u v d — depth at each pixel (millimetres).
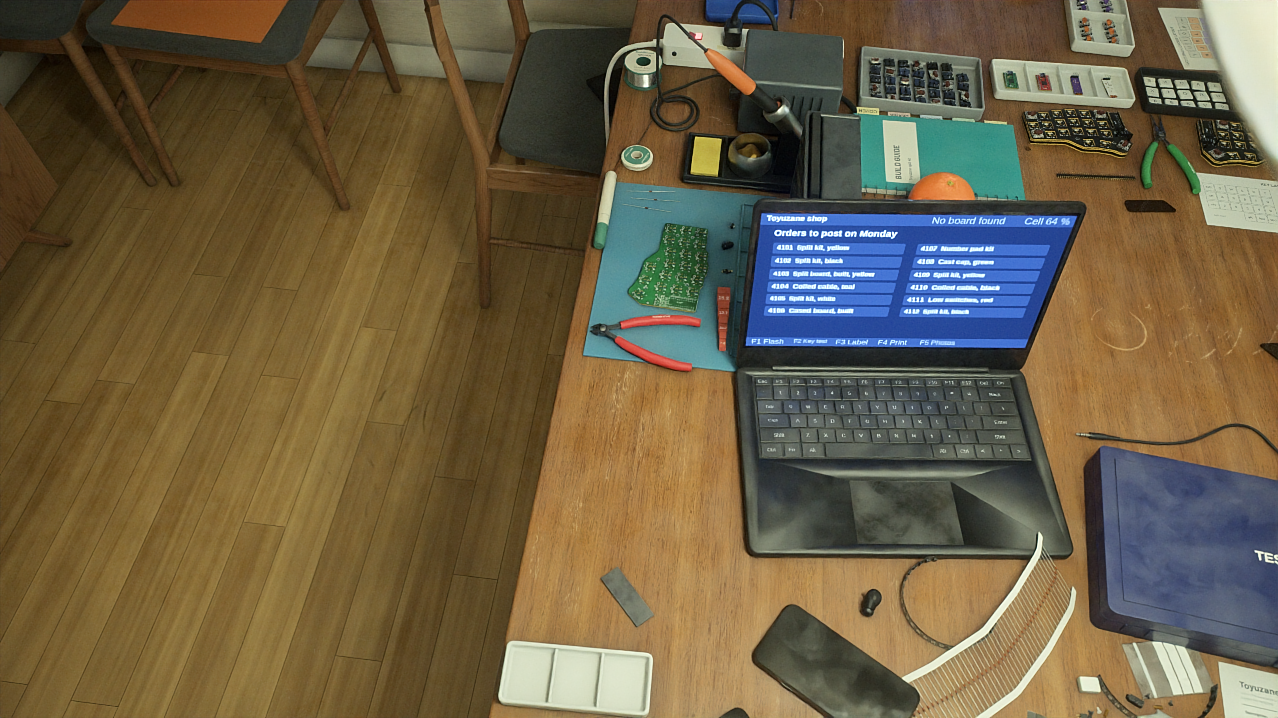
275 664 1606
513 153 1713
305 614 1657
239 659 1611
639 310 1102
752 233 920
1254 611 855
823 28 1419
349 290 2081
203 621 1649
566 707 831
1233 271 1145
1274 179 1237
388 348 1991
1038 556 911
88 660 1609
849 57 1379
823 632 876
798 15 1437
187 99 2446
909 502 949
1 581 1689
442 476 1816
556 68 1820
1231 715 843
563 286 2092
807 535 927
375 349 1989
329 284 2091
